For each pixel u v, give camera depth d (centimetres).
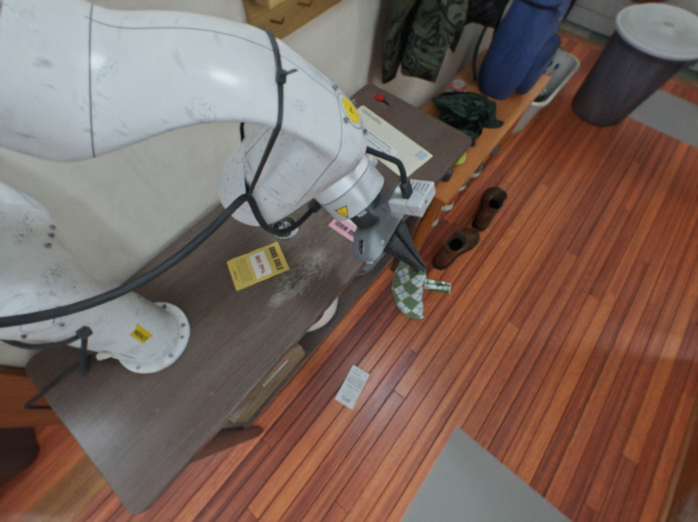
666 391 129.8
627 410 126.6
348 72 83.2
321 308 60.8
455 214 166.1
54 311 18.0
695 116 200.0
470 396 128.2
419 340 137.7
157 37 15.8
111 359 56.3
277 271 63.8
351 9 70.5
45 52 13.6
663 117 199.3
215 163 66.0
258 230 68.1
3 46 12.7
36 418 66.4
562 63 189.6
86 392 54.0
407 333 138.9
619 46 162.9
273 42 18.5
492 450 120.1
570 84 212.2
